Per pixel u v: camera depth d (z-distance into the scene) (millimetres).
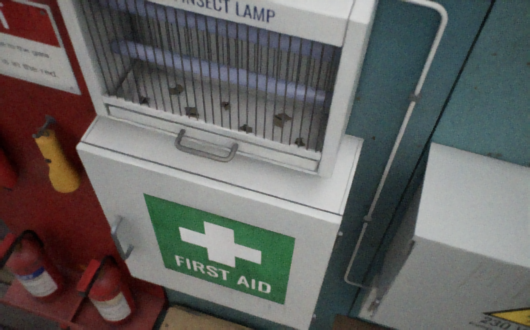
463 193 771
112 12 731
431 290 875
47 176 1320
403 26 673
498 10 618
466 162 803
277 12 550
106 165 849
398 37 689
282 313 1140
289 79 793
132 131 856
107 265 1563
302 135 789
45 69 955
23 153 1259
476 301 858
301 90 703
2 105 1110
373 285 1194
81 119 1060
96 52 693
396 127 823
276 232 855
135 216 971
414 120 799
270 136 786
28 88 1028
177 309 1802
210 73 659
